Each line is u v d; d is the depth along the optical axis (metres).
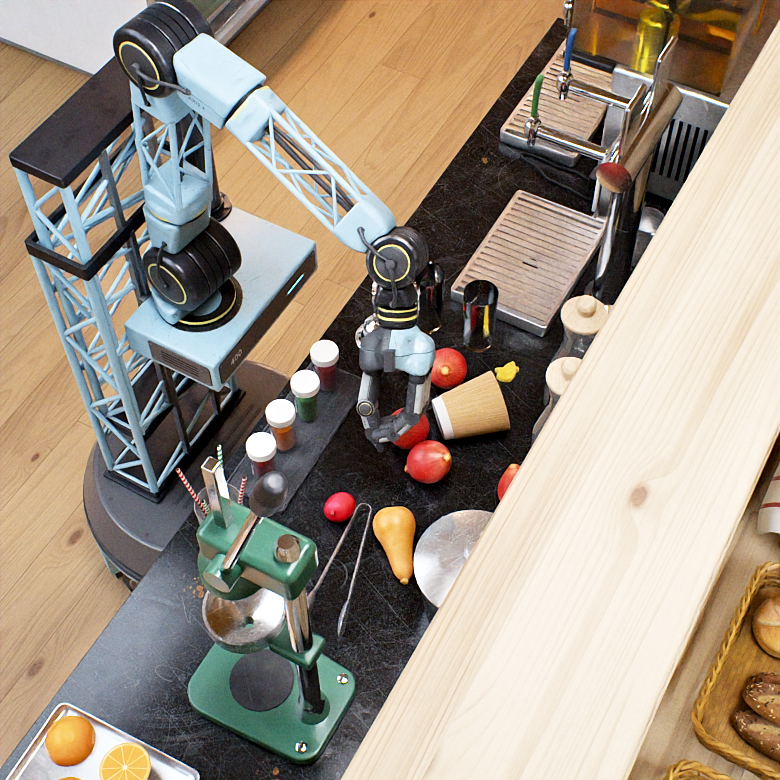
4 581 2.964
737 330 1.280
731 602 1.997
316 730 1.792
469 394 2.059
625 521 1.148
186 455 2.783
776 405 1.224
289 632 1.594
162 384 2.557
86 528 3.047
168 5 1.808
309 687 1.717
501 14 4.208
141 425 2.548
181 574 1.967
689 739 1.865
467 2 4.247
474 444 2.107
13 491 3.112
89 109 2.081
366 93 3.980
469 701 1.047
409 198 3.703
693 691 1.909
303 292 3.489
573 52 2.285
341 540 1.978
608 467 1.183
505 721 1.037
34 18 3.850
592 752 1.021
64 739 1.773
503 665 1.066
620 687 1.053
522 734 1.030
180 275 2.174
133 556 2.709
